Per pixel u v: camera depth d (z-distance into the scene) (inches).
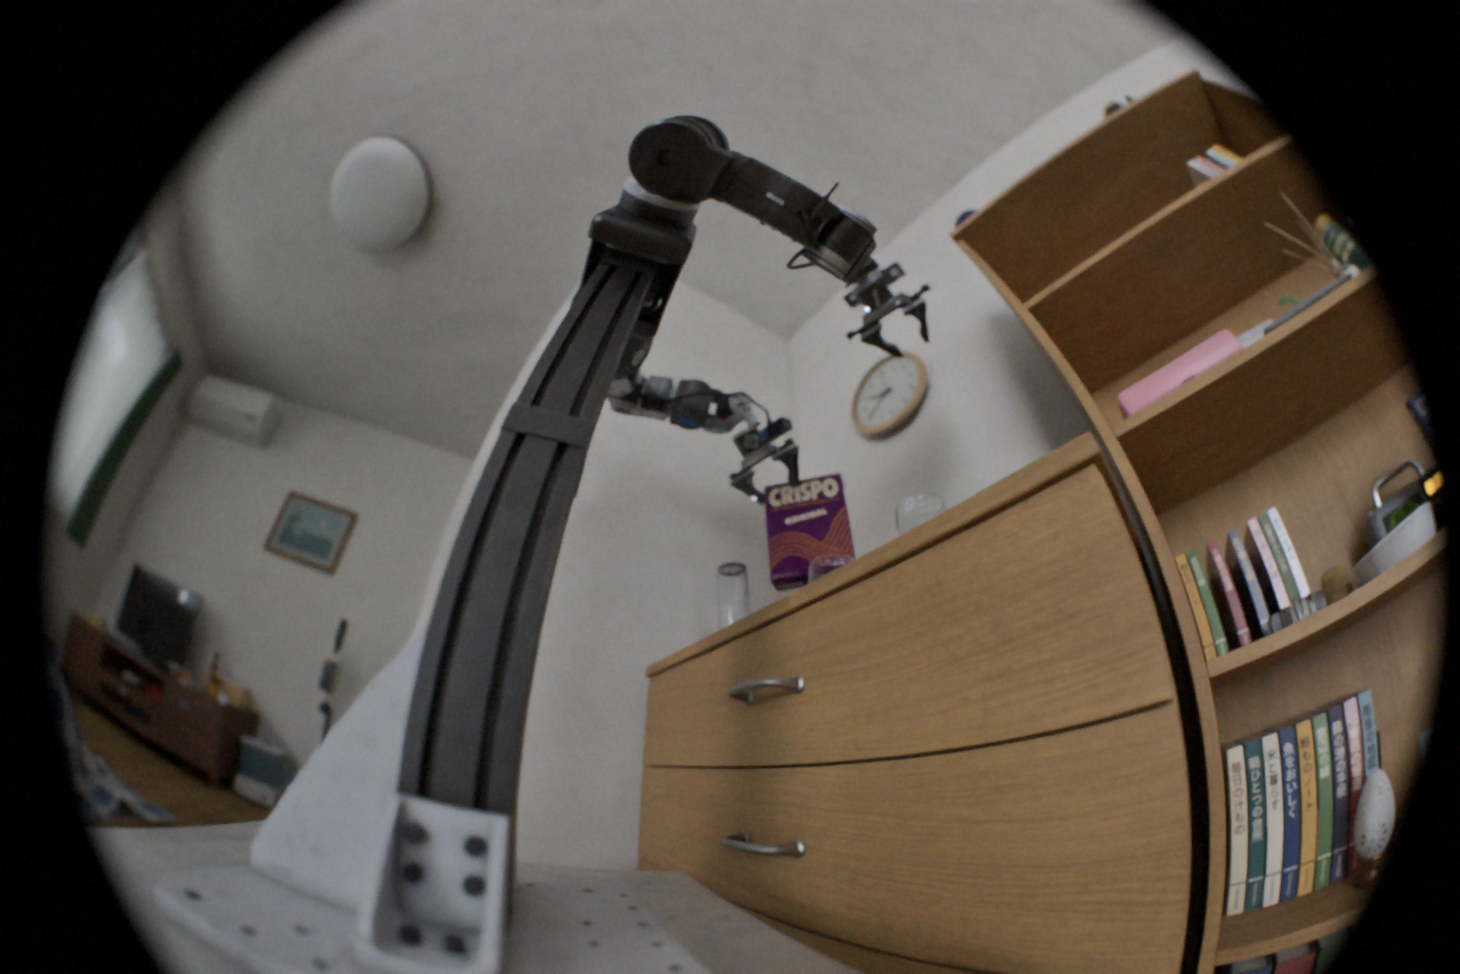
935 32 19.35
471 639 7.68
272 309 43.44
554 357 11.58
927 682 12.98
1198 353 11.40
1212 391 10.09
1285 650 7.20
